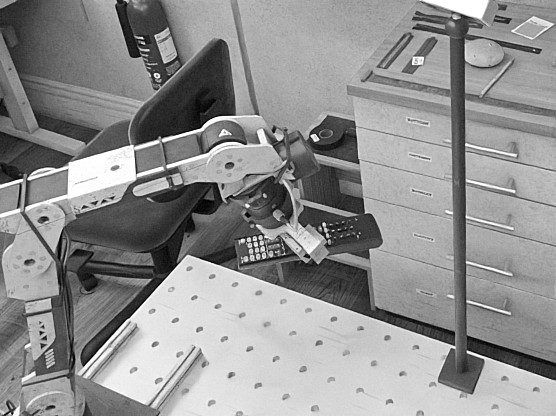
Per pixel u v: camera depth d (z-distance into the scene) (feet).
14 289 2.720
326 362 3.785
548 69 5.320
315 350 3.849
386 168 5.589
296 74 7.765
